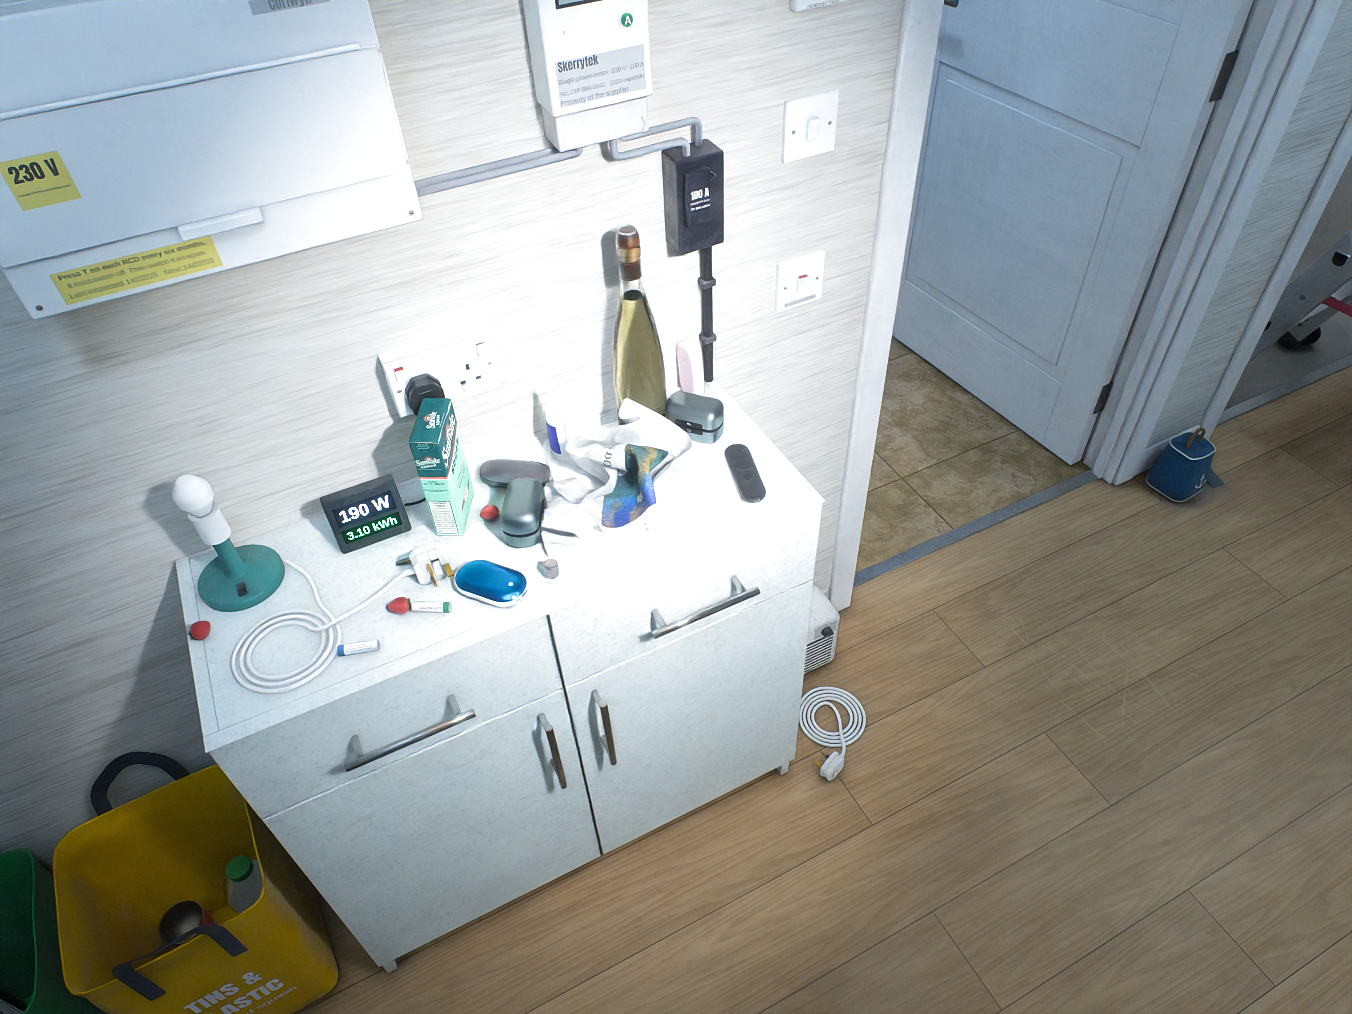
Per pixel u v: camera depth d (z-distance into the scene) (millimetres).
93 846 1478
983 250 2476
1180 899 1697
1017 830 1800
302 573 1235
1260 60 1719
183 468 1186
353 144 934
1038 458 2546
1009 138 2254
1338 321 2948
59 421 1075
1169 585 2216
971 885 1728
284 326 1128
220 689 1113
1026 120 2190
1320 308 2502
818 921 1691
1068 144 2116
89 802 1482
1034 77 2123
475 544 1268
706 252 1332
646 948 1669
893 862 1764
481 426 1366
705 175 1196
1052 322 2367
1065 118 2100
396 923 1513
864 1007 1587
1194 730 1940
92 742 1406
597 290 1307
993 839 1789
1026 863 1754
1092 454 2484
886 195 1427
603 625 1256
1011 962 1630
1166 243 2050
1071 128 2097
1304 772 1864
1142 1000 1580
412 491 1347
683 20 1115
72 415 1078
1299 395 2697
